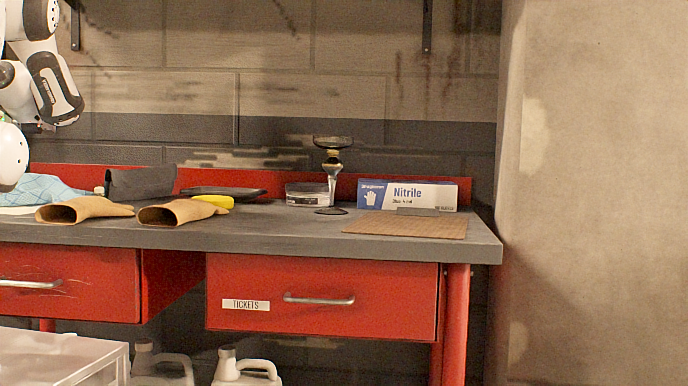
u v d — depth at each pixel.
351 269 1.233
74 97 1.510
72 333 1.781
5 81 1.462
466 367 1.812
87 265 1.280
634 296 1.526
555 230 1.528
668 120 1.482
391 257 1.193
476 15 1.720
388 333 1.238
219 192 1.639
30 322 1.919
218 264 1.255
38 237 1.252
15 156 0.978
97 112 1.839
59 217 1.305
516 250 1.541
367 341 1.831
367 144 1.779
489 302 1.750
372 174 1.770
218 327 1.267
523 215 1.532
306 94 1.781
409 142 1.768
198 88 1.807
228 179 1.807
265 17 1.772
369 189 1.615
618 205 1.510
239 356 1.869
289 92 1.785
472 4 1.719
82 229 1.242
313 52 1.769
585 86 1.492
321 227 1.309
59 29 1.827
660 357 1.534
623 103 1.487
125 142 1.840
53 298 1.293
